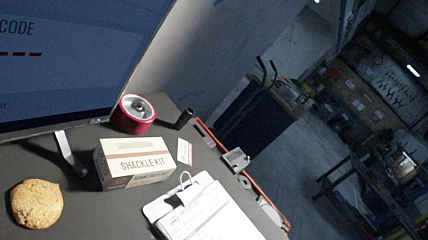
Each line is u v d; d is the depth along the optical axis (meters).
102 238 0.328
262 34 1.763
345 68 8.878
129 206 0.402
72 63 0.277
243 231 0.511
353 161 3.121
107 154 0.390
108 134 0.493
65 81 0.290
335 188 3.598
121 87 0.395
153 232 0.393
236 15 1.276
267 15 1.549
